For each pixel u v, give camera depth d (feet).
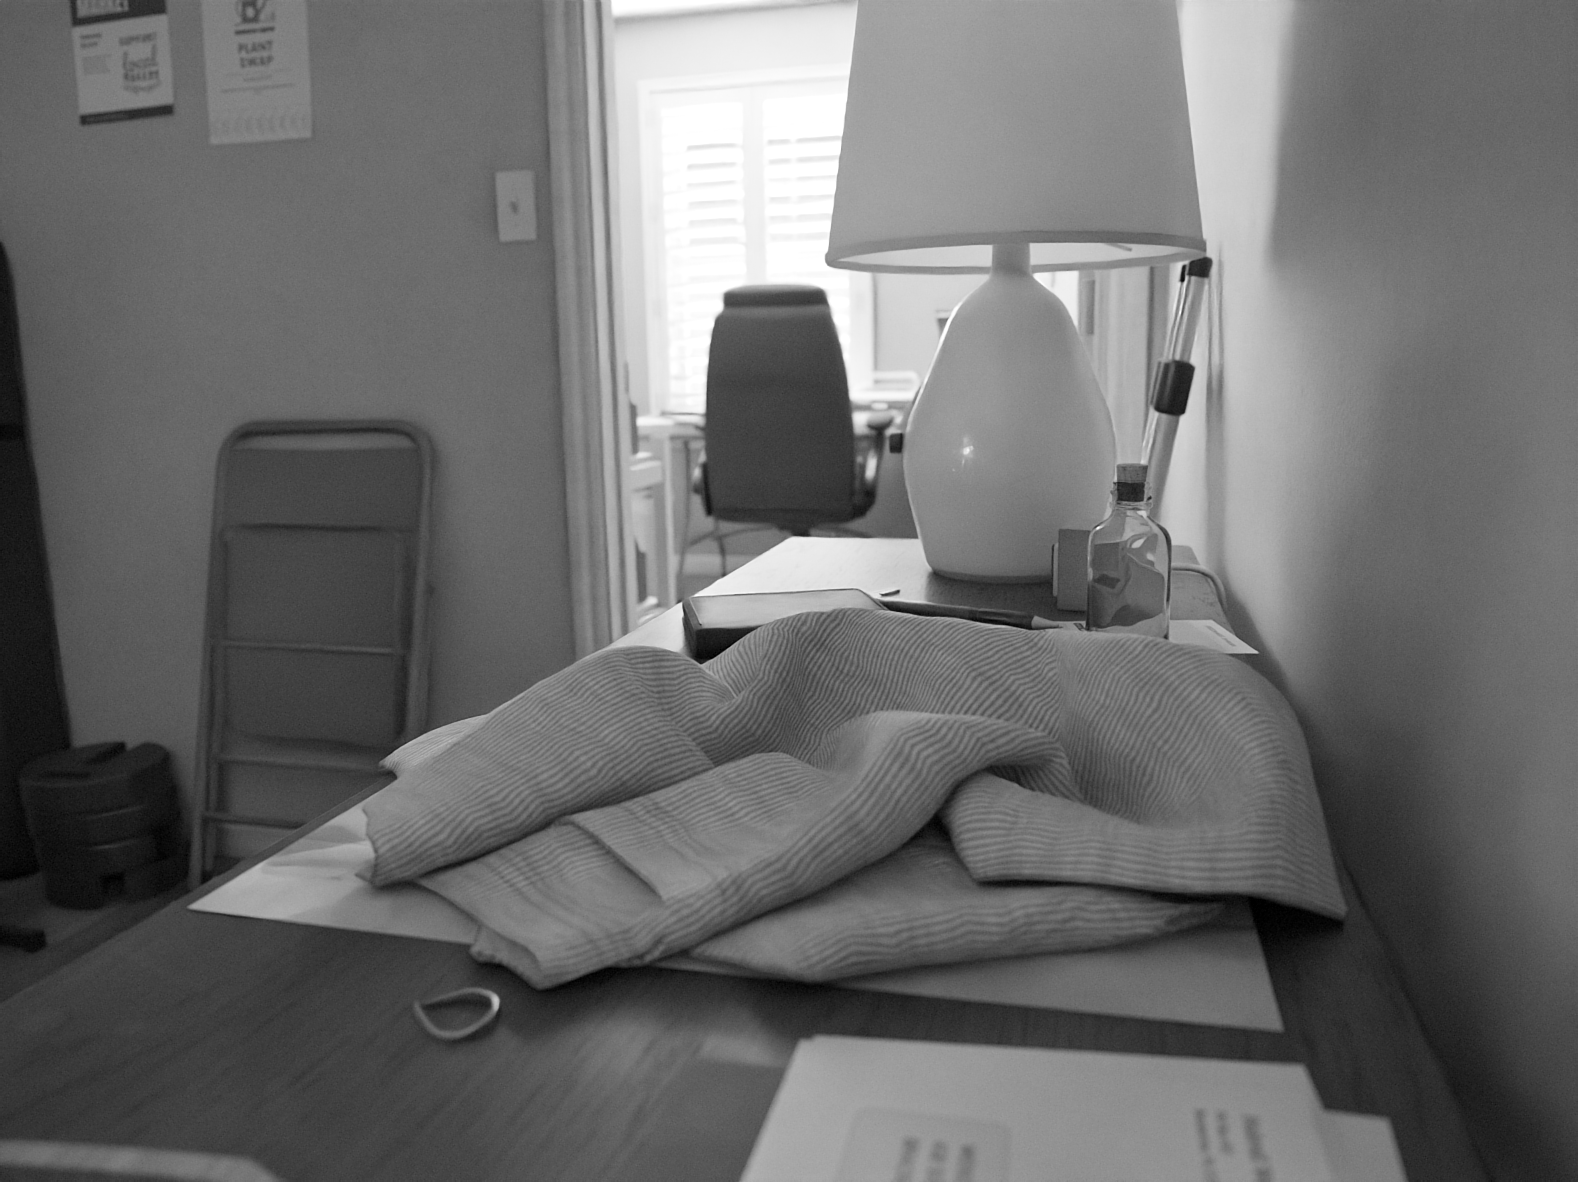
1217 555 3.149
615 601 6.844
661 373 17.400
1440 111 1.140
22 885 7.303
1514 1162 0.863
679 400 17.882
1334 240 1.661
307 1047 0.878
